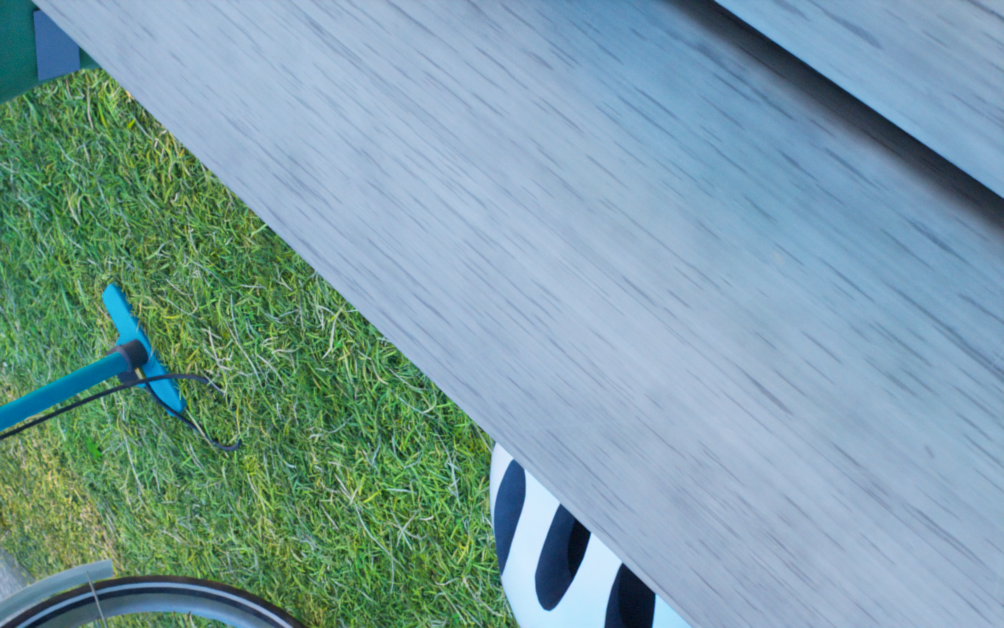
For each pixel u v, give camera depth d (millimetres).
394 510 1945
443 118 313
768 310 264
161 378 2199
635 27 260
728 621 312
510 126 298
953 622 262
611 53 267
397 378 1789
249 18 355
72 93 2162
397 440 1859
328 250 373
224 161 395
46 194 2402
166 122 411
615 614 672
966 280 229
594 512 332
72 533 3049
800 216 249
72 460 2863
